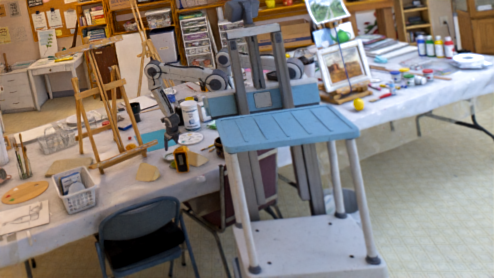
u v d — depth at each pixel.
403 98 2.828
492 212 2.690
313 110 1.925
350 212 2.696
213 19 6.272
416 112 2.798
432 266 2.388
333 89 2.947
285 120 1.883
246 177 2.104
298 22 5.955
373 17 5.633
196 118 2.972
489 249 2.422
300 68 2.175
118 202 2.301
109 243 2.257
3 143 3.098
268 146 1.715
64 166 2.813
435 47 3.409
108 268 2.895
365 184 3.220
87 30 6.741
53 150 3.155
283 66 2.033
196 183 2.402
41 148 3.237
